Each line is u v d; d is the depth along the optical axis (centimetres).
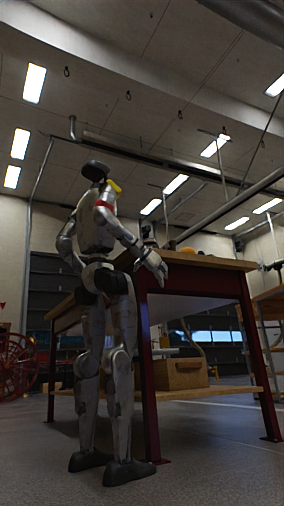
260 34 505.2
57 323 270.8
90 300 141.0
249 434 163.3
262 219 1400.2
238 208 1288.2
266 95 762.4
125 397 110.2
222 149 936.4
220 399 352.7
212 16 595.1
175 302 173.4
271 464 114.7
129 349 117.8
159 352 585.2
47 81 691.9
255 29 496.8
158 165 896.8
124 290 126.6
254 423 194.0
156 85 645.7
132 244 125.3
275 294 293.8
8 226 1050.4
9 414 347.7
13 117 778.7
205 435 165.2
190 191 1140.1
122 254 150.6
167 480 101.6
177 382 158.4
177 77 688.1
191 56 659.5
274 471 107.8
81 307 217.5
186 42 632.4
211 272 168.3
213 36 626.6
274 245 1378.5
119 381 110.7
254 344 162.6
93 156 926.7
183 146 911.3
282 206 1298.2
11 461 141.7
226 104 739.9
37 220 1104.2
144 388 129.0
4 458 148.6
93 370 130.5
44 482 109.2
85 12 573.9
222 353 1259.0
